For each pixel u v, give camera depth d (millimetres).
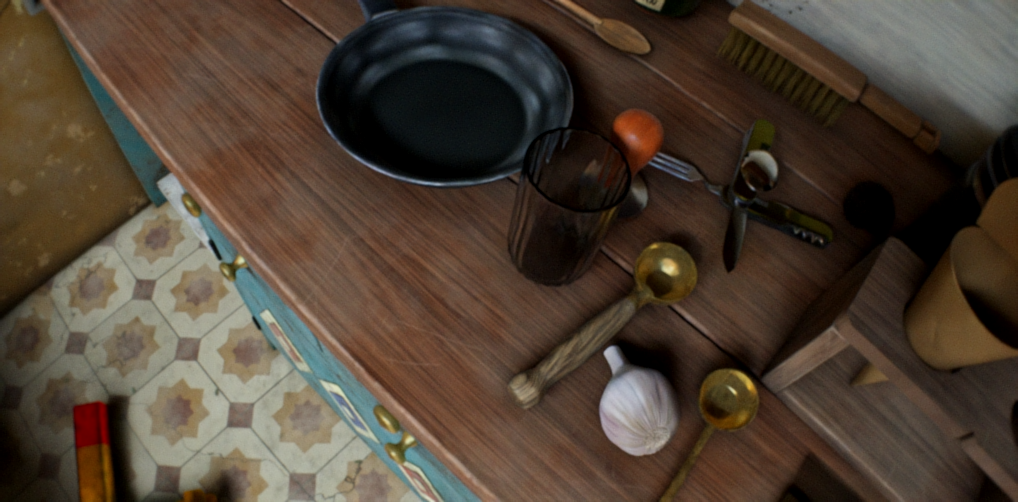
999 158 326
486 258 422
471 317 396
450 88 501
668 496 337
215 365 1168
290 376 1183
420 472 748
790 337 412
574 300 414
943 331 280
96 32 497
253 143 449
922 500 351
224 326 1216
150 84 469
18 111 904
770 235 471
